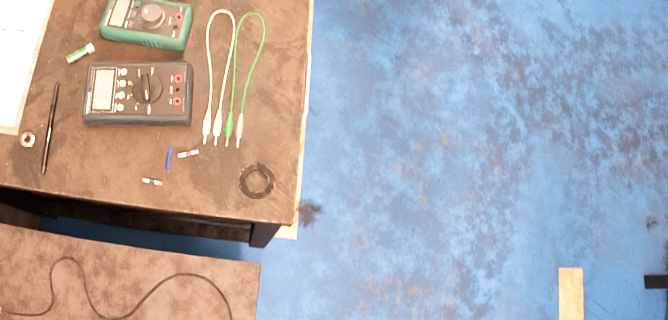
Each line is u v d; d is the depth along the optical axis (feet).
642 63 5.760
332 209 5.105
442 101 5.542
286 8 2.837
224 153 2.531
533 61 5.742
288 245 4.971
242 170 2.466
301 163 5.280
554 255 4.884
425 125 5.438
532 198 5.123
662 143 5.347
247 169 2.468
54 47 2.744
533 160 5.284
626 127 5.426
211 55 2.727
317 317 4.708
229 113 2.580
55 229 4.998
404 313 4.709
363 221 5.058
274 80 2.676
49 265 2.528
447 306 4.724
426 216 5.071
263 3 2.848
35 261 2.533
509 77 5.659
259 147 2.543
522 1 6.061
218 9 2.832
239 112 2.610
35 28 2.776
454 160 5.291
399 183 5.202
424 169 5.256
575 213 5.049
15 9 2.824
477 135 5.395
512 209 5.083
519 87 5.613
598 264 4.829
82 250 2.563
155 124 2.532
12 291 2.469
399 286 4.810
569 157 5.292
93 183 2.468
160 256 2.560
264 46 2.749
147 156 2.522
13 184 2.458
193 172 2.494
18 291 2.470
